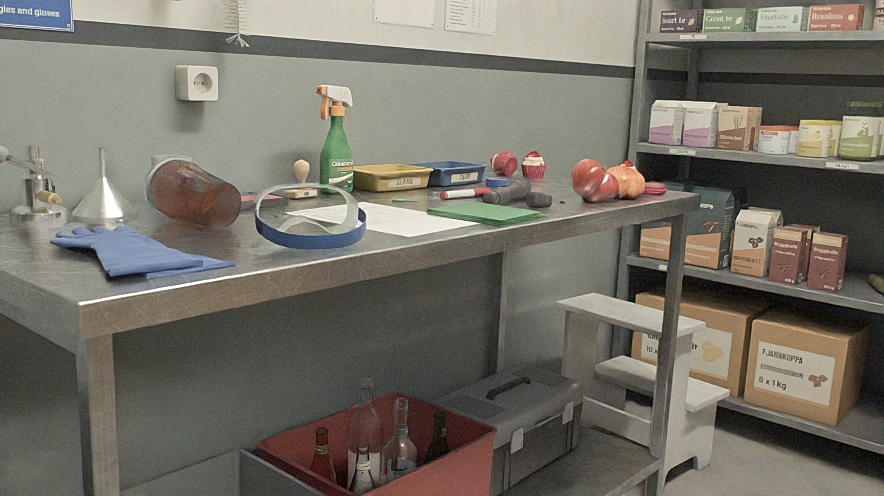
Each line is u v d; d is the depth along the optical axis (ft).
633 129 9.111
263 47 5.435
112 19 4.643
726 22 8.371
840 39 7.573
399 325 6.899
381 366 6.812
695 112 8.728
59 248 3.540
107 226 4.084
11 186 4.377
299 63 5.678
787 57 9.329
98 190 4.204
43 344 4.644
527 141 7.863
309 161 5.885
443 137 6.937
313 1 5.684
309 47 5.721
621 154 9.276
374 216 4.686
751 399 8.685
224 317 5.547
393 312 6.817
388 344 6.834
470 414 6.010
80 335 2.747
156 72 4.894
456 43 6.871
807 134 7.975
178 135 5.070
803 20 7.979
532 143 7.931
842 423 8.262
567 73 8.192
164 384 5.279
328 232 4.151
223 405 5.658
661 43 9.093
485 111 7.307
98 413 2.908
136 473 5.229
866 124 7.657
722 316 8.838
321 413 6.378
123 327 2.857
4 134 4.308
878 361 9.081
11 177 4.369
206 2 5.068
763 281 8.366
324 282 3.534
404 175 5.825
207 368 5.509
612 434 8.878
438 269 7.167
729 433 9.023
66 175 4.588
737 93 9.766
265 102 5.517
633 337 9.583
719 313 8.856
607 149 9.023
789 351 8.358
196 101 5.126
